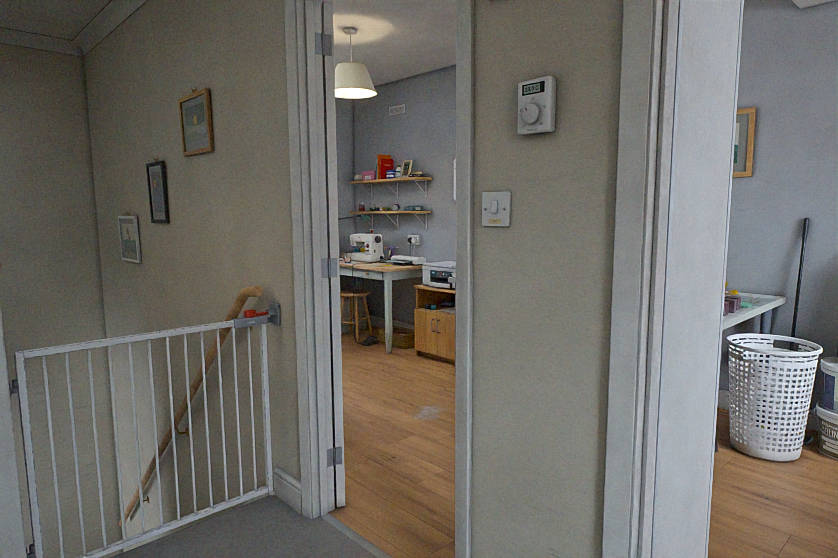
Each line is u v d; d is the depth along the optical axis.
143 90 3.163
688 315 1.307
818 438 2.765
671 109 1.127
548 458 1.321
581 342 1.226
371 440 2.924
